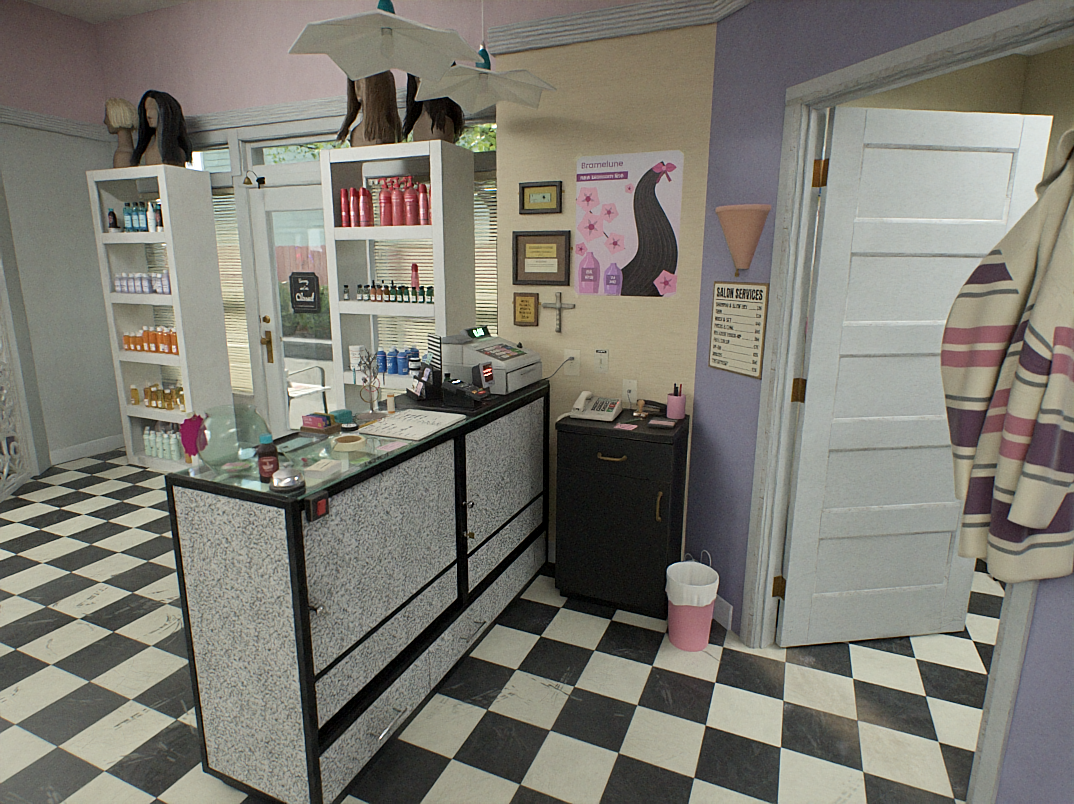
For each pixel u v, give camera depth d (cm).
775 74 213.1
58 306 459.3
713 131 245.9
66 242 460.4
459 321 343.1
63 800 174.9
